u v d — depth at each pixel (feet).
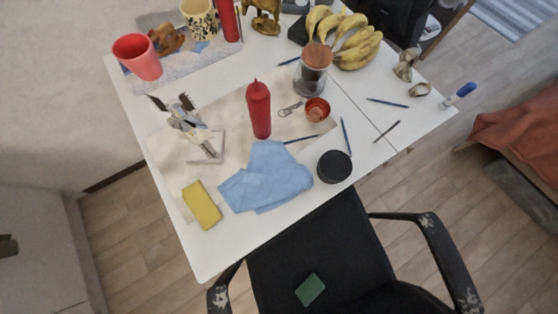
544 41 5.596
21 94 2.117
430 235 1.638
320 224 2.326
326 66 1.606
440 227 1.645
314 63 1.590
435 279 3.577
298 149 1.771
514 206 4.030
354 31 2.284
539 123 2.949
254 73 2.068
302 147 1.777
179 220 1.571
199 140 1.473
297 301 2.084
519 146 3.266
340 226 2.324
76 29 1.934
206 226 1.489
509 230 3.872
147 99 1.952
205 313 3.376
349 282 2.142
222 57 2.129
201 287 3.504
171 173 1.686
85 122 2.763
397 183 4.171
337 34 1.995
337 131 1.846
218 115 1.882
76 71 2.216
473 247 3.763
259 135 1.715
